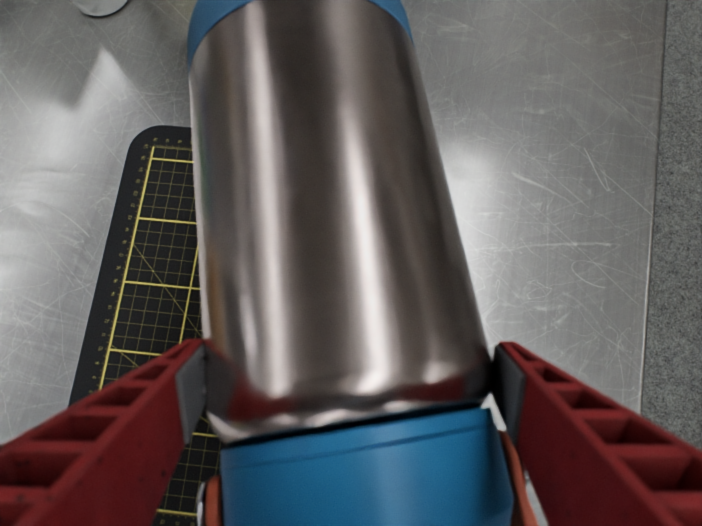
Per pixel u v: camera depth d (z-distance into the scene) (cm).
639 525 5.5
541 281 34.3
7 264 35.2
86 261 35.1
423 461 8.4
